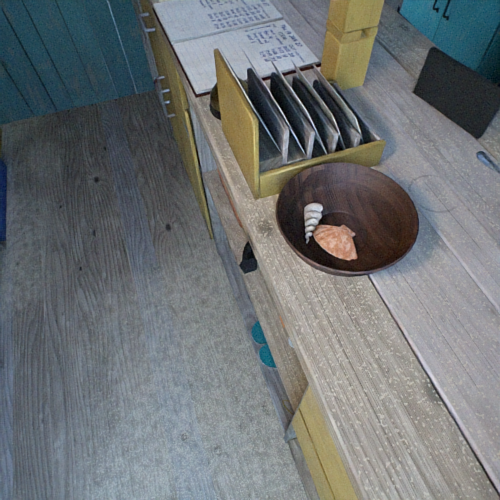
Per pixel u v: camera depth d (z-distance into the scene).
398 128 0.665
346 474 0.434
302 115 0.538
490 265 0.509
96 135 2.062
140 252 1.634
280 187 0.576
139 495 1.147
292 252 0.529
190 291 1.524
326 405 0.418
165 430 1.244
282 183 0.570
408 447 0.392
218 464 1.186
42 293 1.536
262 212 0.569
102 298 1.517
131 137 2.045
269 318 0.913
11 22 1.753
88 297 1.521
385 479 0.377
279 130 0.518
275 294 0.504
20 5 1.713
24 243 1.676
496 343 0.450
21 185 1.871
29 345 1.417
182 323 1.449
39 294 1.534
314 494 1.054
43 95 2.065
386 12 0.889
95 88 2.130
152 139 2.032
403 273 0.506
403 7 2.284
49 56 1.921
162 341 1.412
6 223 1.741
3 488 1.166
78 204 1.793
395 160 0.622
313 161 0.556
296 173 0.562
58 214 1.763
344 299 0.487
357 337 0.459
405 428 0.402
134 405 1.290
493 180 0.592
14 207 1.793
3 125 2.129
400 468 0.382
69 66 1.989
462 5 1.893
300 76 0.596
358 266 0.493
